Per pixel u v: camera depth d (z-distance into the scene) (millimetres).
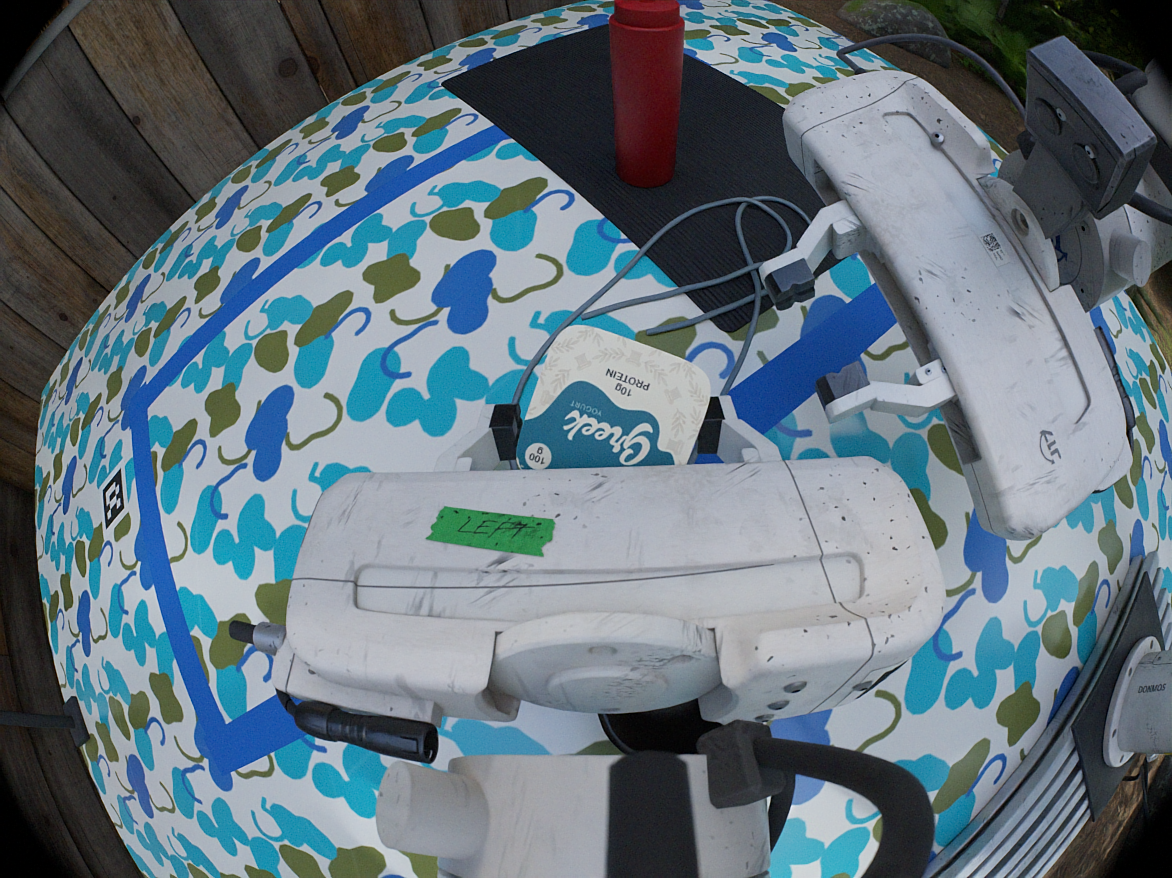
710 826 61
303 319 373
